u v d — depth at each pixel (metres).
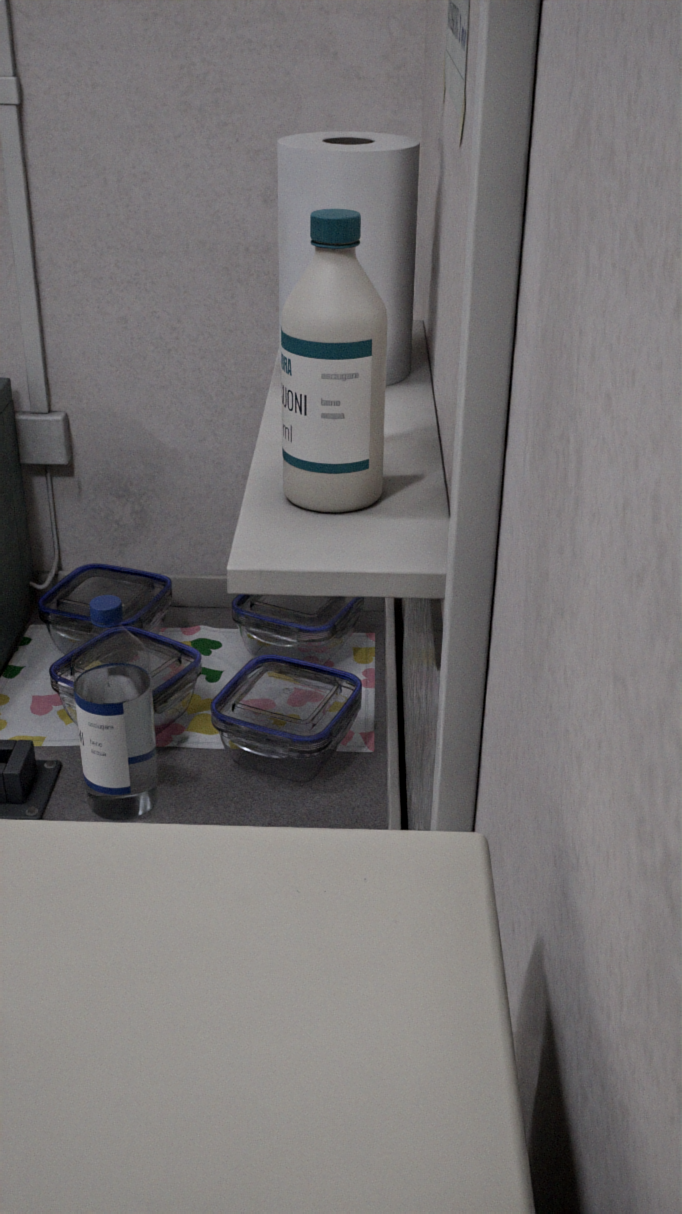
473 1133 0.280
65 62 1.446
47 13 1.420
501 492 0.554
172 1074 0.294
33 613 1.749
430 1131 0.281
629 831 0.281
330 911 0.345
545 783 0.407
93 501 1.722
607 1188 0.294
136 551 1.759
